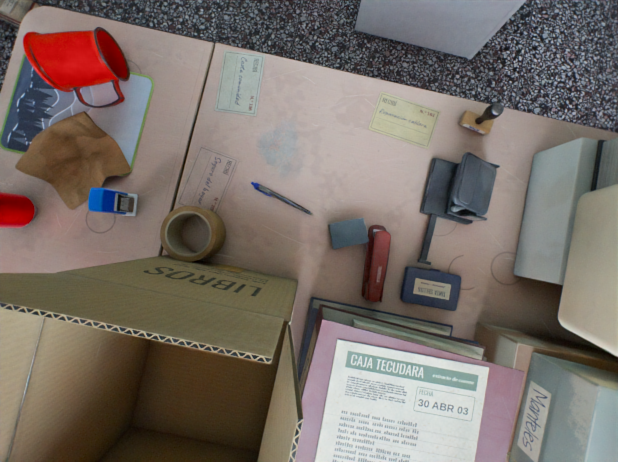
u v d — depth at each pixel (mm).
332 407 327
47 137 439
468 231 491
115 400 404
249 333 176
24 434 263
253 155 493
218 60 500
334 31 1283
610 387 298
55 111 492
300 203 490
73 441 332
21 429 258
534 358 381
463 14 1068
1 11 1170
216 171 490
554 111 1278
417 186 494
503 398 332
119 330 138
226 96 496
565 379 331
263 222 488
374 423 327
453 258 489
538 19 1298
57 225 484
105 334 349
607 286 290
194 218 486
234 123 495
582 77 1288
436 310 484
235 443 465
